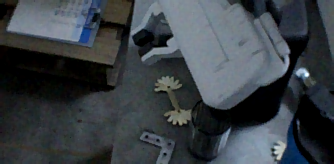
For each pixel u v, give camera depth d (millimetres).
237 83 493
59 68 1878
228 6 508
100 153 1739
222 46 509
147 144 927
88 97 1847
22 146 1740
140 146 925
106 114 1815
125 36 1987
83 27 1816
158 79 991
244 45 494
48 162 1714
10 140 1749
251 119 959
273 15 737
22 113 1804
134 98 974
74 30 1808
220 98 500
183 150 924
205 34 517
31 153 1728
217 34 513
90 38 1794
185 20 530
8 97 1835
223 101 501
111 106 1831
